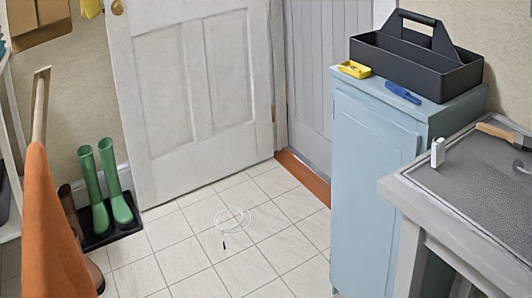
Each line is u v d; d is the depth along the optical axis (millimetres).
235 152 2336
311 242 1861
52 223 319
